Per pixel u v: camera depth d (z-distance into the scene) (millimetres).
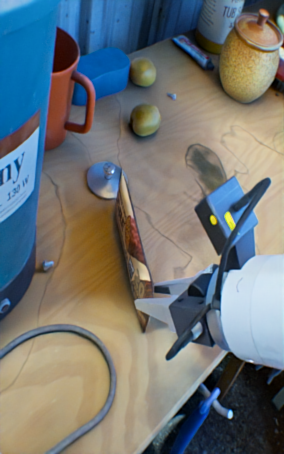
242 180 772
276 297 339
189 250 657
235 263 385
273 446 1442
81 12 871
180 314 435
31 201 462
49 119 664
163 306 464
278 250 696
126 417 499
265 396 1536
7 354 510
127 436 487
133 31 995
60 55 700
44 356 518
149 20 1003
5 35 303
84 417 489
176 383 535
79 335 542
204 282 434
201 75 934
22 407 481
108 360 525
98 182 683
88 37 901
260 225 719
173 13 1065
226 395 1511
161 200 702
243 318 364
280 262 358
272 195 767
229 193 384
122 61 820
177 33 1116
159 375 536
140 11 973
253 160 811
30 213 473
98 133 759
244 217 357
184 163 764
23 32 316
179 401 523
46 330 530
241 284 373
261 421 1481
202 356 563
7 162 380
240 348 379
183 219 689
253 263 380
